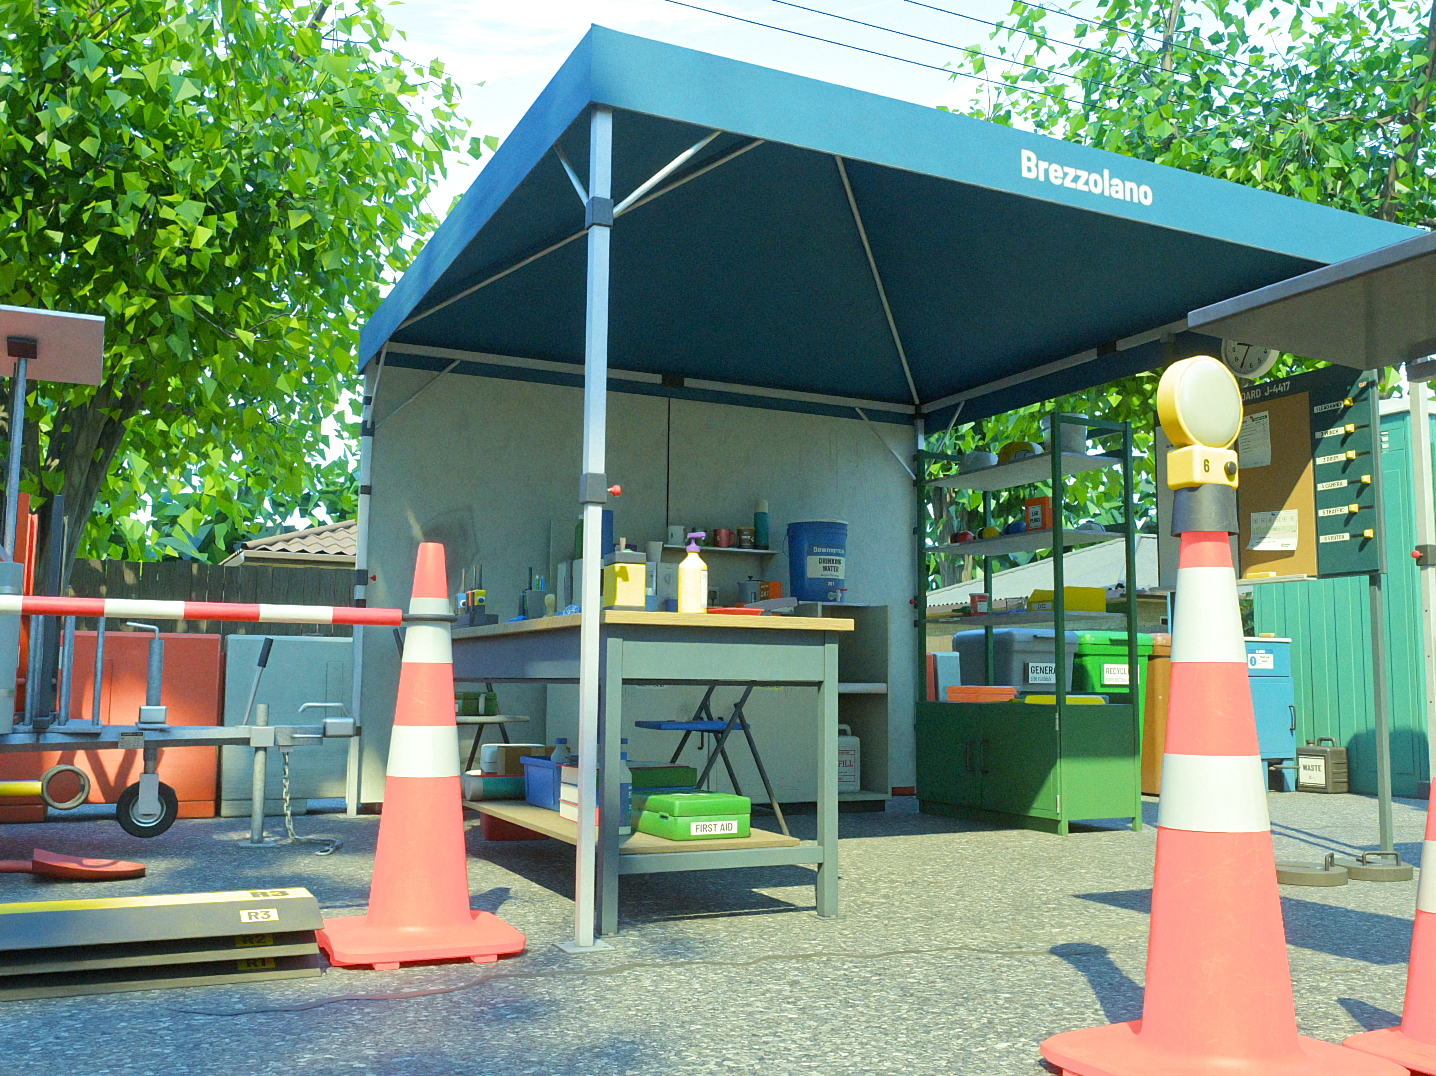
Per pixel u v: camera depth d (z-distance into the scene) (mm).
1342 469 4473
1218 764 1895
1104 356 5683
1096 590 5412
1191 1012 1844
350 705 5563
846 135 3320
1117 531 5480
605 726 3033
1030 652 6500
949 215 5376
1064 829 5089
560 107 3219
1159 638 6885
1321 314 2411
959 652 6793
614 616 3035
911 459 6970
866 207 5640
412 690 2832
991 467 5642
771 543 6537
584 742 2883
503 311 5800
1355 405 4440
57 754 5200
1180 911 1884
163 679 5446
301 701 5676
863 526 6794
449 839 2797
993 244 5419
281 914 2571
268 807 5475
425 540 5772
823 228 5721
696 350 6296
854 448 6818
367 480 5636
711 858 3121
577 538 5835
